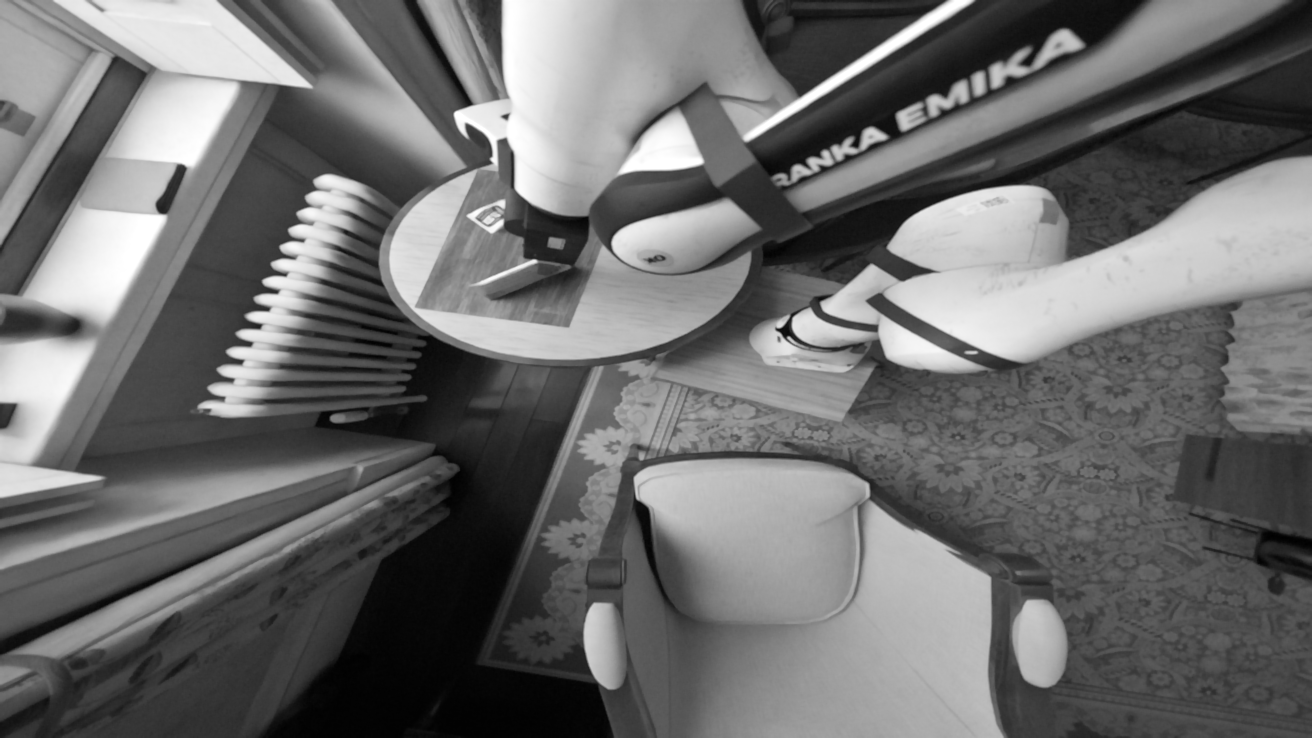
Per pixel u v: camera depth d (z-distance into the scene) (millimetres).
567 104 156
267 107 601
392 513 799
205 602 441
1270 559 845
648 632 506
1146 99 85
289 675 826
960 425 1055
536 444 1068
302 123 707
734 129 122
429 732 798
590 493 1045
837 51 593
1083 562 1008
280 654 794
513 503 1050
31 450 486
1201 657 976
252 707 775
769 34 143
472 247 514
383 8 503
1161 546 1010
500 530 1041
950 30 78
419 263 516
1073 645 984
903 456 1047
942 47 80
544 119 169
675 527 628
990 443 1048
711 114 137
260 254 788
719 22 127
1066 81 82
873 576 612
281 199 788
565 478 1051
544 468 1060
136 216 524
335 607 906
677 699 470
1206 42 73
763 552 607
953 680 453
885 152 108
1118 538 1014
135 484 565
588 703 986
